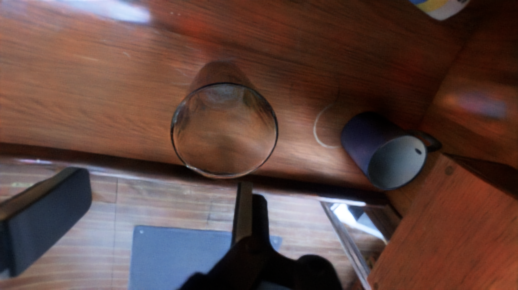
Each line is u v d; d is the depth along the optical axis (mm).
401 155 400
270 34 345
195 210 1490
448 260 272
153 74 344
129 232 1484
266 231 101
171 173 386
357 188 484
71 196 114
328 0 339
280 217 1614
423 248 299
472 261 253
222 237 1604
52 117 347
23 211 92
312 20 346
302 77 377
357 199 462
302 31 350
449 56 399
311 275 78
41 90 332
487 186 250
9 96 331
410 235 319
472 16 379
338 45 366
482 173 267
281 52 357
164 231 1515
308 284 75
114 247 1513
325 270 80
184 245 1583
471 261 254
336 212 1460
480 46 376
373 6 351
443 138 403
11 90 328
